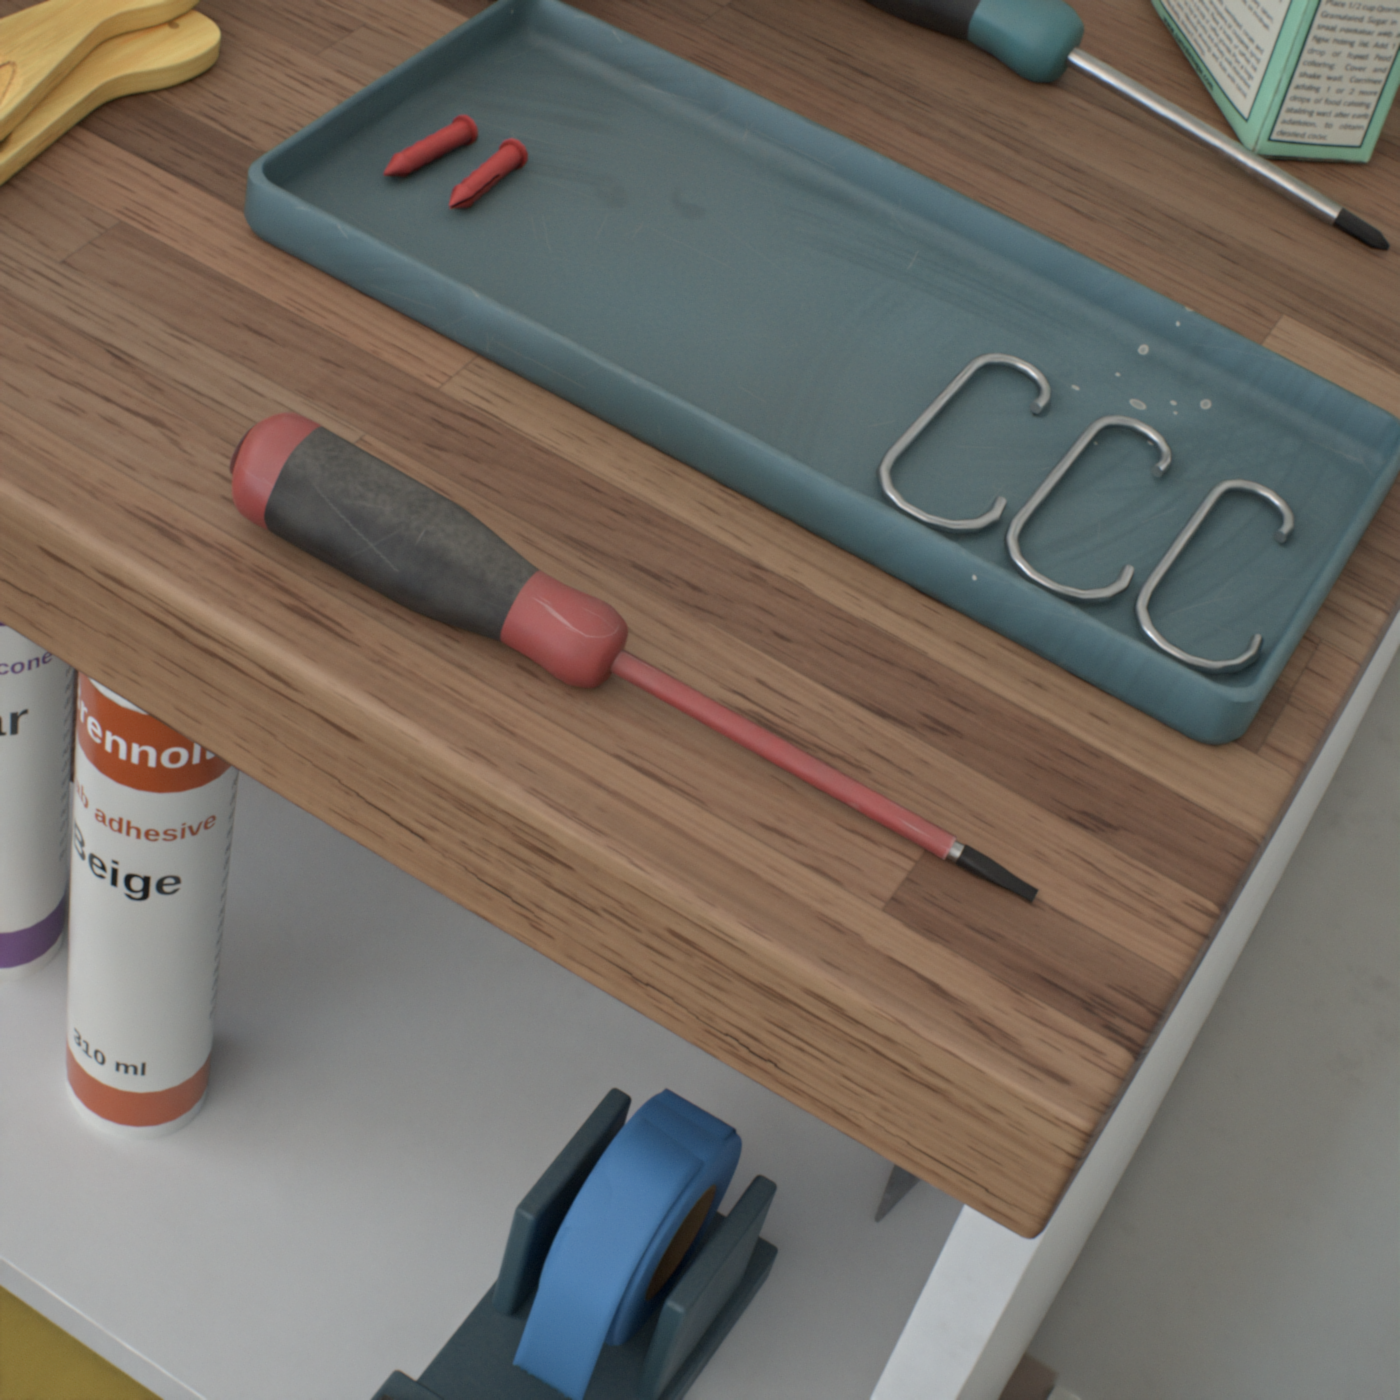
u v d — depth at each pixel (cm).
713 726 49.4
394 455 54.0
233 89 62.4
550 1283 78.0
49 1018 89.4
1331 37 67.2
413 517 49.6
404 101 62.3
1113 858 49.9
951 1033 46.0
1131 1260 122.7
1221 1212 117.9
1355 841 102.7
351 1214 86.4
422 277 56.2
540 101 64.1
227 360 55.1
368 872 97.2
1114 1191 120.7
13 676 79.9
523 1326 82.6
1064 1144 45.7
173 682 51.4
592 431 55.8
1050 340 61.1
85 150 59.5
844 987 46.4
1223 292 64.7
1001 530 55.7
